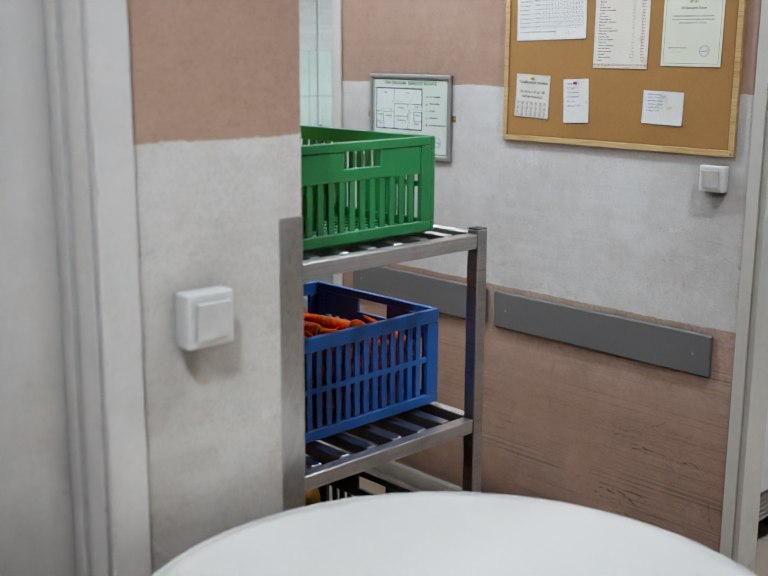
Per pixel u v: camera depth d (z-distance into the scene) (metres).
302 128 2.450
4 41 1.421
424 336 2.350
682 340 3.531
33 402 1.530
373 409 2.260
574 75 3.699
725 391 3.464
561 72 3.736
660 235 3.556
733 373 3.421
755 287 3.336
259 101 1.627
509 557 1.547
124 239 1.488
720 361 3.462
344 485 2.654
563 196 3.819
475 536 1.613
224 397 1.668
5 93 1.433
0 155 1.441
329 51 7.260
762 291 3.347
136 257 1.505
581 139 3.716
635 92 3.535
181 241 1.569
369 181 2.077
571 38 3.684
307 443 2.160
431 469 4.510
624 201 3.638
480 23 3.981
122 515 1.556
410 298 4.430
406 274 4.427
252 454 1.725
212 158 1.584
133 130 1.487
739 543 3.509
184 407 1.619
